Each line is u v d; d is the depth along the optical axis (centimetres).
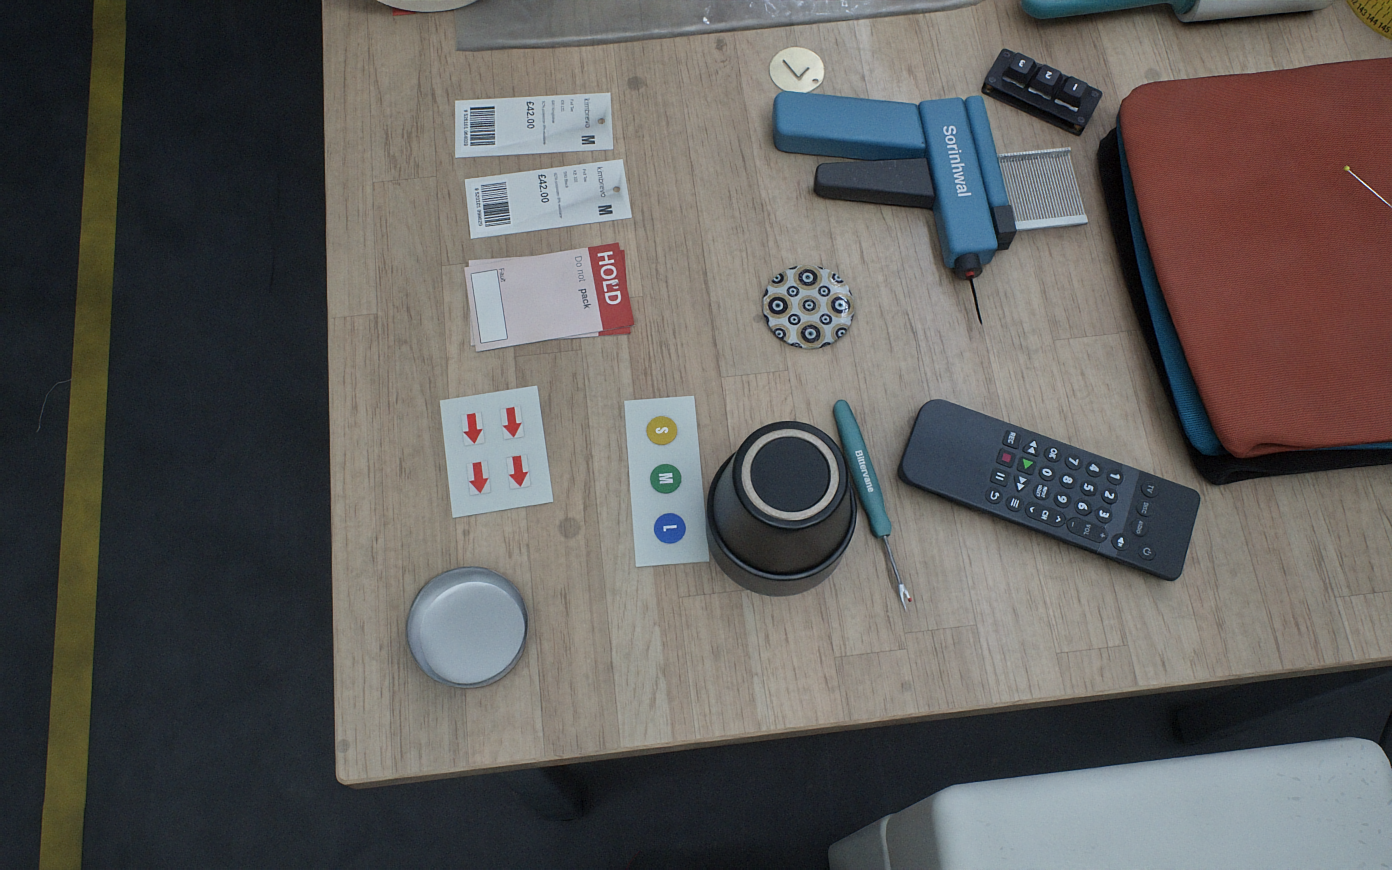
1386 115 79.8
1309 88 80.2
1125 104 80.0
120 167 189.1
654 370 79.1
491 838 154.8
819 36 88.4
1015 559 74.8
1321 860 52.6
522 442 77.2
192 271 182.8
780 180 84.1
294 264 183.3
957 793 53.8
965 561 74.7
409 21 88.7
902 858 61.8
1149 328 79.2
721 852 154.3
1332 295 75.6
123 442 173.2
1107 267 81.9
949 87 86.9
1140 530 73.2
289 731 159.3
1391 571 74.6
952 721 160.1
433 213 83.1
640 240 82.5
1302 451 75.5
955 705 71.7
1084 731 159.7
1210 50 88.1
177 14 199.3
